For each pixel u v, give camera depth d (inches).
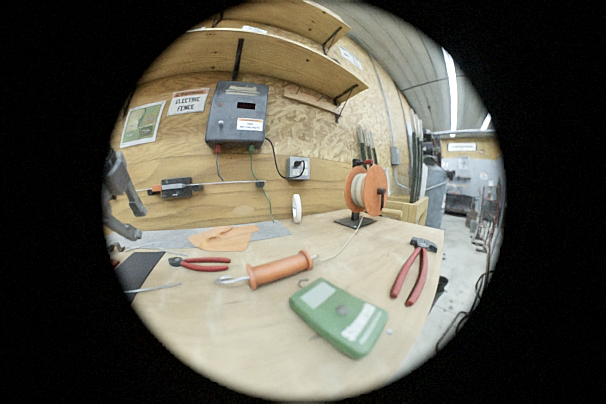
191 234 13.22
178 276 5.50
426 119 90.65
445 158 120.32
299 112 23.35
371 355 2.01
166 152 11.88
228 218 19.02
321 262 10.09
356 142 33.13
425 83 40.56
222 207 18.36
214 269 7.41
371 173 15.66
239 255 10.60
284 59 14.03
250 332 3.46
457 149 95.25
